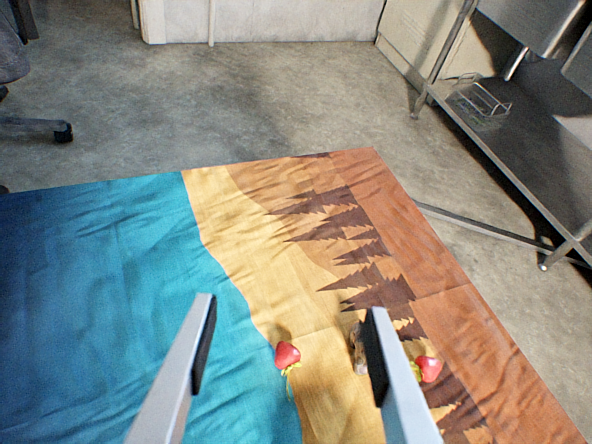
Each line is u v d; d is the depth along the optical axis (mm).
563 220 1583
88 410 375
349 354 460
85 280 454
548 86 2133
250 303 476
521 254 1722
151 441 90
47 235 481
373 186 649
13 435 351
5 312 415
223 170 606
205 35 2283
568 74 1457
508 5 1611
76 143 1629
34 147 1572
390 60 2605
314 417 410
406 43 2400
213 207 557
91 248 481
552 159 1849
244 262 511
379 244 573
